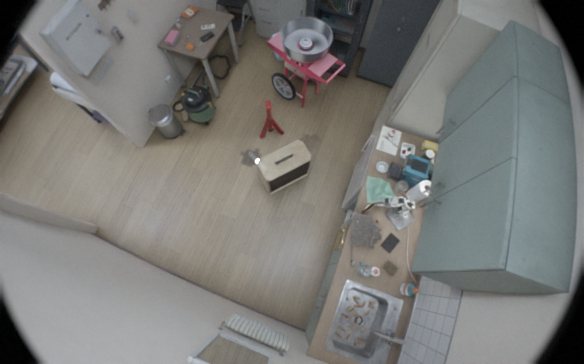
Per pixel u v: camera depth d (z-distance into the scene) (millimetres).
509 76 1019
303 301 2655
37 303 821
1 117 3141
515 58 1017
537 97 951
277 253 2806
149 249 2807
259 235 2865
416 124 2197
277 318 2600
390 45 2859
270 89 3472
